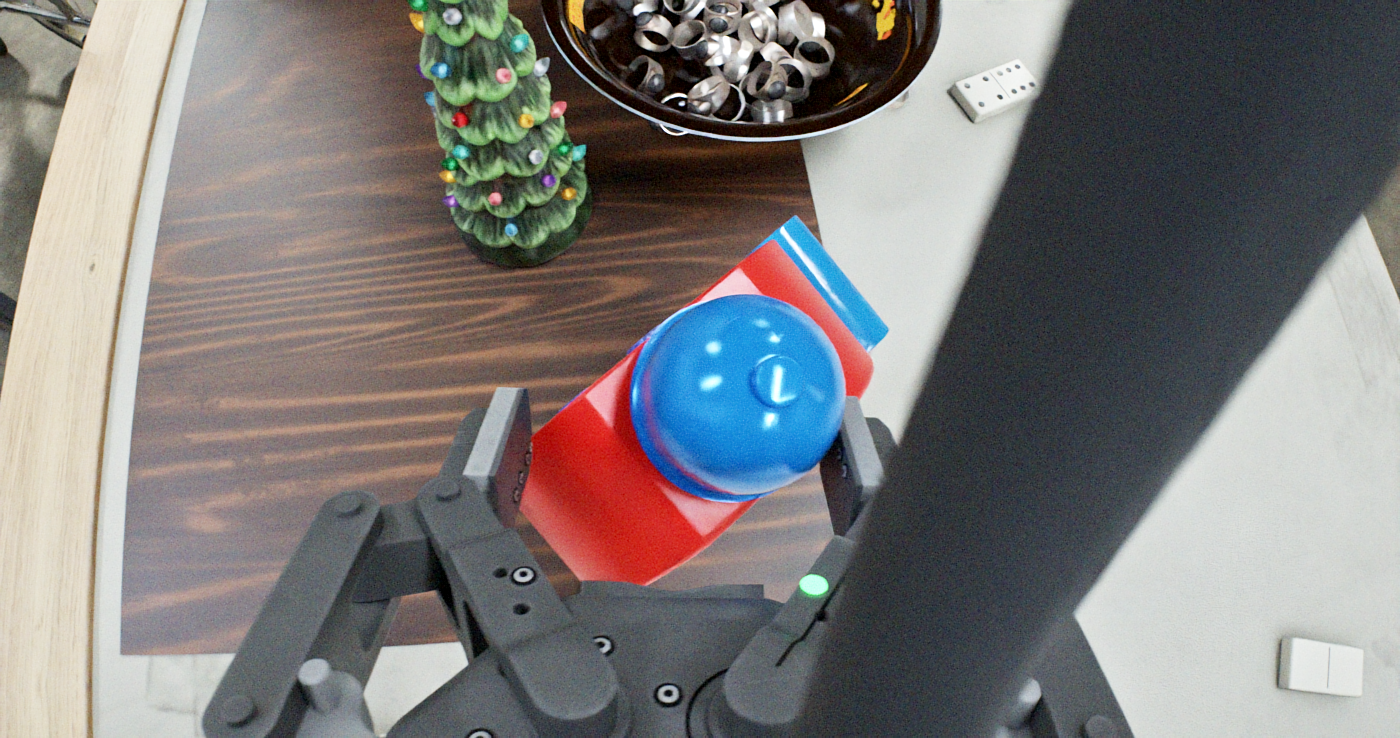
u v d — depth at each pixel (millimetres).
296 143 410
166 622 321
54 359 661
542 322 376
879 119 423
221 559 333
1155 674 323
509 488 170
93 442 635
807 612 118
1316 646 317
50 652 568
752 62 428
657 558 192
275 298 378
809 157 413
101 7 820
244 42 437
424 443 354
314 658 115
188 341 369
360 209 396
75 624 578
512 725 105
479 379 366
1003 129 424
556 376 367
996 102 419
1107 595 336
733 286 199
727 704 101
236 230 391
